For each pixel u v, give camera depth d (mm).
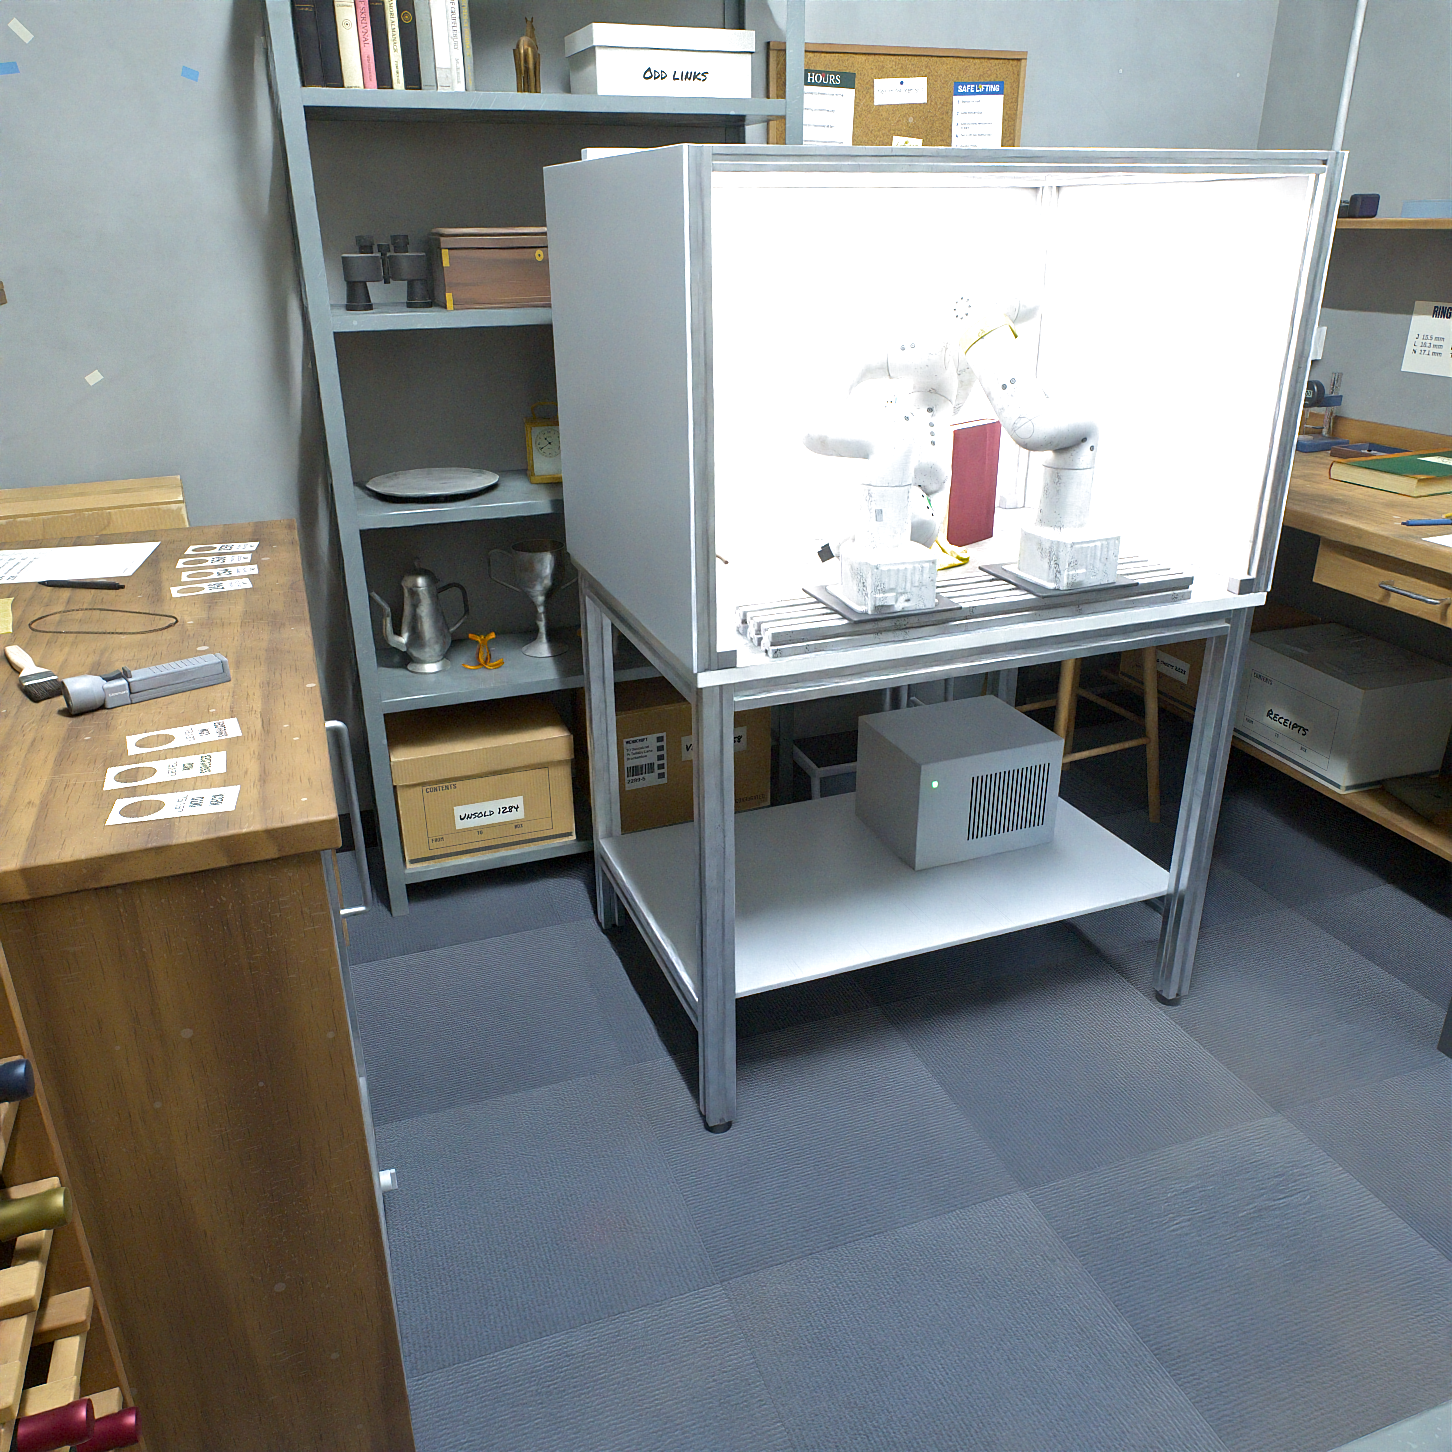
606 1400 1529
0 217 2182
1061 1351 1589
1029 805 2331
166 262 2296
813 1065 2126
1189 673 3053
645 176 1510
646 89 2227
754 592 1977
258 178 2298
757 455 2301
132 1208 1161
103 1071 1098
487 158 2422
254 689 1372
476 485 2439
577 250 1856
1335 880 2700
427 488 2415
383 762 2454
